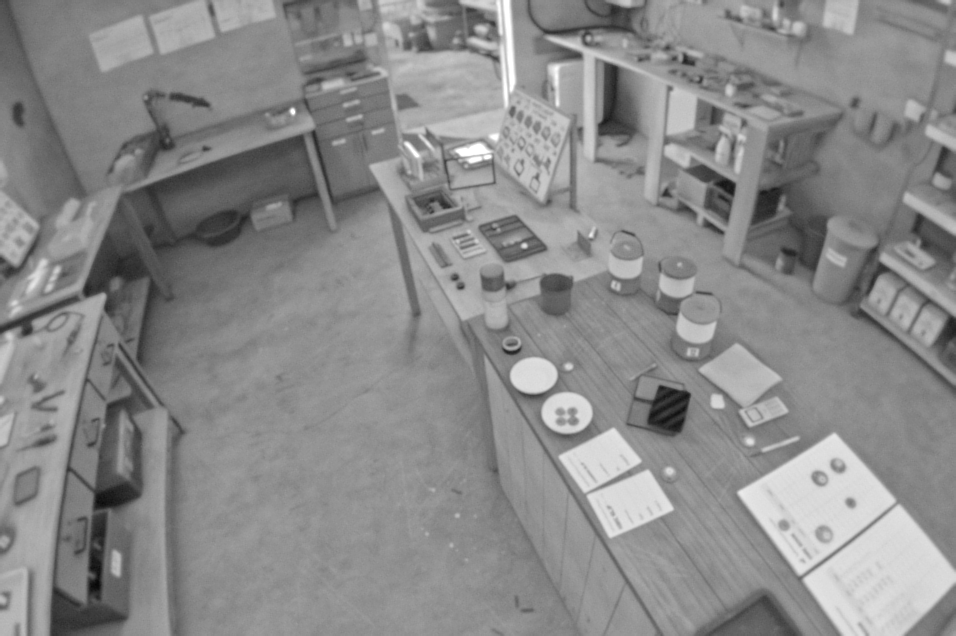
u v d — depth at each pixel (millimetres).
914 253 2161
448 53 7375
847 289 2506
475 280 1589
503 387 1376
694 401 1117
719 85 2810
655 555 865
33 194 2502
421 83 6232
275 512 1991
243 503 2028
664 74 3003
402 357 2615
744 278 2831
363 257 3333
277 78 3457
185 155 3053
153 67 3030
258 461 2192
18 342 1646
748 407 1085
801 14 2475
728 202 2932
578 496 977
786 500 892
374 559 1818
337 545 1869
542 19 3948
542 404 1159
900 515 814
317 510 1991
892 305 2306
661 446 1041
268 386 2539
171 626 1451
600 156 4155
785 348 2395
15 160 2332
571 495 1106
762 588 764
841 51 2341
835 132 2601
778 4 2525
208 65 3193
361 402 2414
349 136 3643
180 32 2972
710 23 3178
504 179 2077
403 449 2193
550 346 1294
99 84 2916
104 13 2662
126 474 1768
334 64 3467
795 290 2710
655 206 3493
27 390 1433
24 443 1254
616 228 3321
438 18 7296
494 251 1696
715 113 3495
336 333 2799
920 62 1920
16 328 1850
